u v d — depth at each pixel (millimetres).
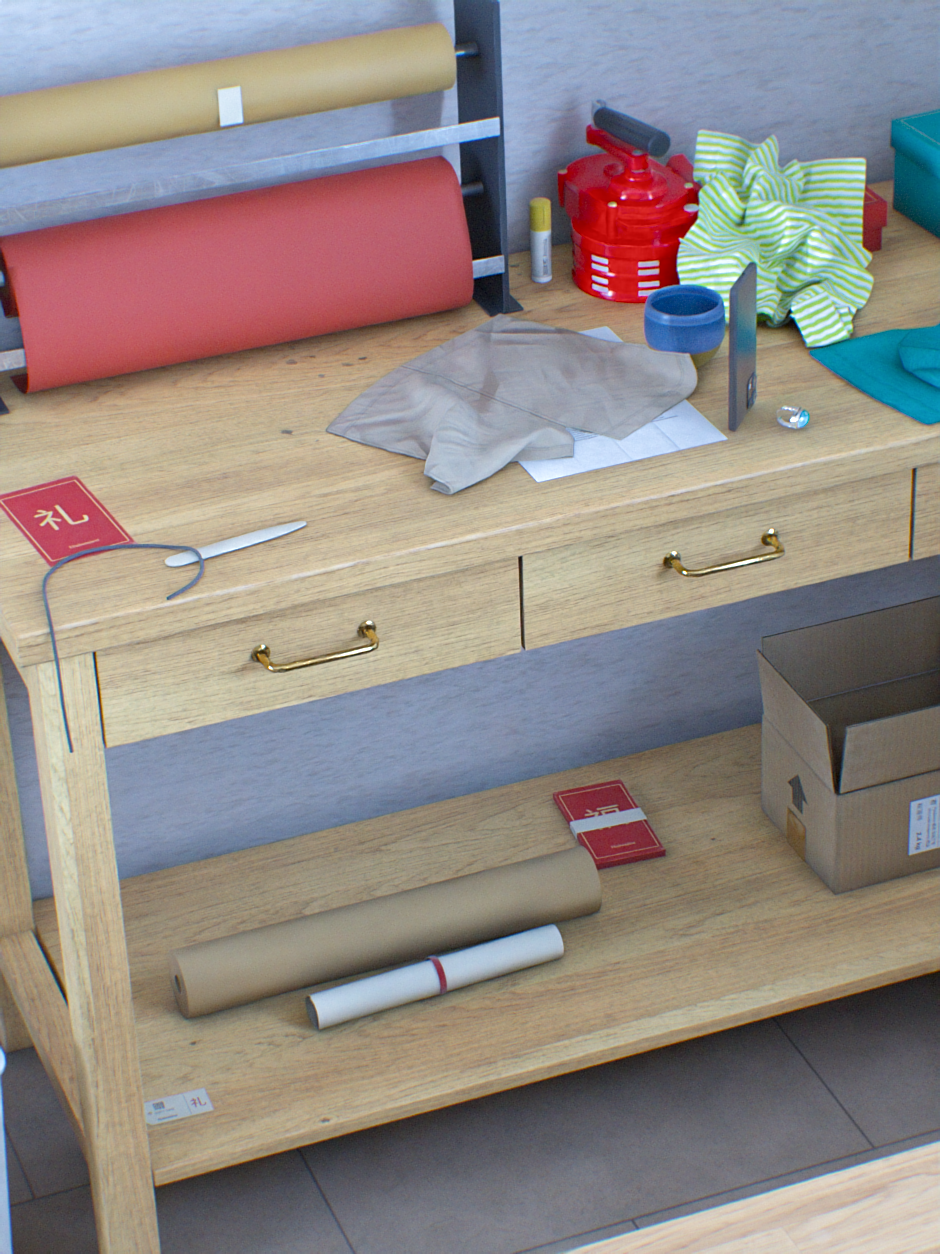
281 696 3189
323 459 3272
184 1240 3574
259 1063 3567
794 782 3837
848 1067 3792
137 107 3299
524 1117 3735
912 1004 3890
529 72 3593
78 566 3101
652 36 3628
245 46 3453
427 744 3983
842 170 3595
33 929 3800
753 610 4070
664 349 3381
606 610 3285
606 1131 3708
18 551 3131
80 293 3353
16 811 3713
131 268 3368
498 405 3355
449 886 3708
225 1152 3440
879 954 3698
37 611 3030
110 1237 3436
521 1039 3587
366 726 3936
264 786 3922
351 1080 3536
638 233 3538
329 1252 3549
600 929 3759
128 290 3368
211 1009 3623
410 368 3438
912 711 3692
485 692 3977
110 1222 3426
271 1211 3610
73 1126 3529
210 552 3105
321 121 3528
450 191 3474
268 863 3898
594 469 3231
